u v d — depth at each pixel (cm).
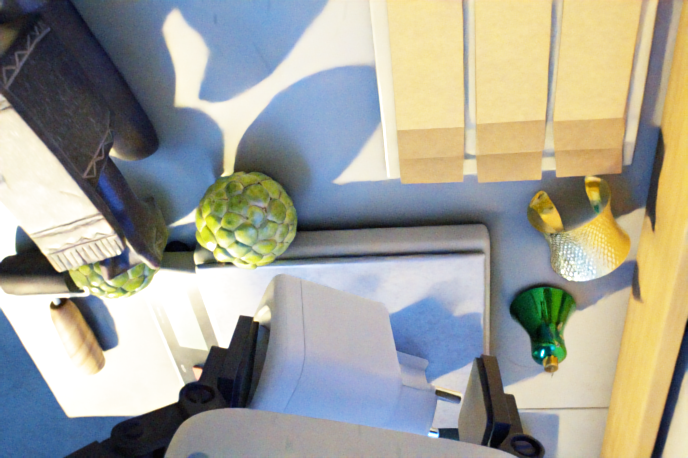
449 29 53.1
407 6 52.1
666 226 58.0
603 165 59.4
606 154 59.2
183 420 22.6
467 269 63.5
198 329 72.6
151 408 87.4
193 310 70.8
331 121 60.0
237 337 25.6
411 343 70.2
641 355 67.3
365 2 53.3
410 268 63.8
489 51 54.0
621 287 70.4
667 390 65.6
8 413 243.2
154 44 56.4
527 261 68.9
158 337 78.9
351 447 19.8
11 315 77.8
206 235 60.1
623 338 74.0
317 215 66.6
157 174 64.5
